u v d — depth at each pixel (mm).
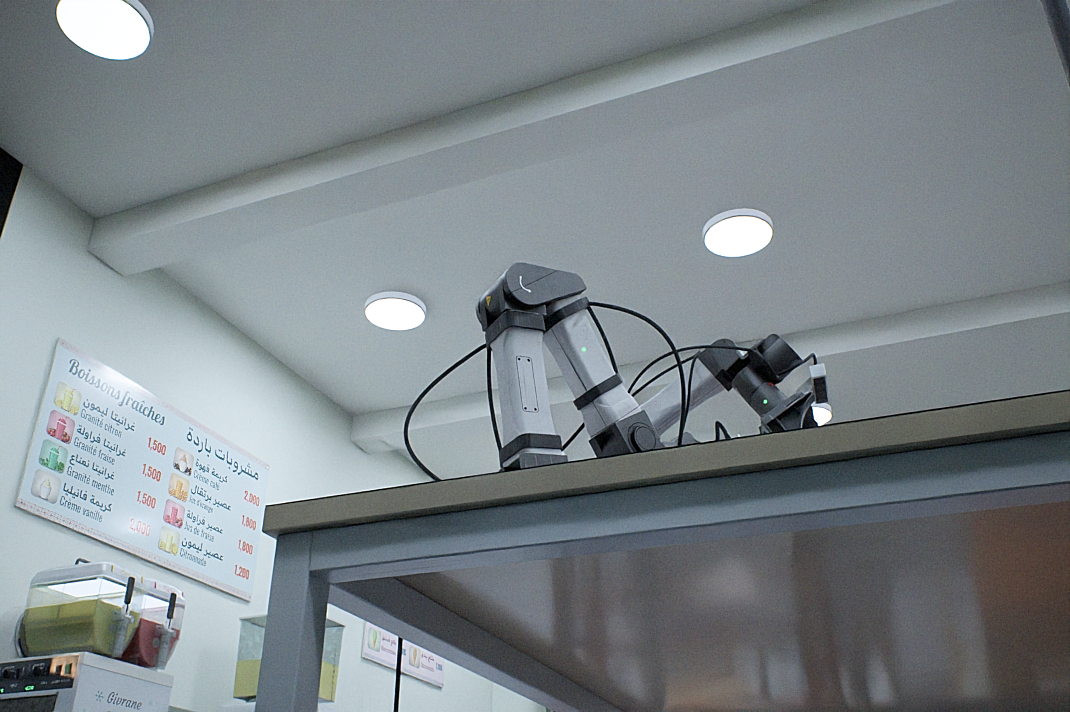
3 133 3750
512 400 1227
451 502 823
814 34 3132
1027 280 4605
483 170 3681
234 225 3989
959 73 3456
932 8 3004
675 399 1799
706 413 5879
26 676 3147
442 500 827
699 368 1787
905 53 3163
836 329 4953
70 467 3842
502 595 1060
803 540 894
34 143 3799
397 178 3724
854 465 724
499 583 1020
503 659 1236
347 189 3783
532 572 985
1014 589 1031
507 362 1248
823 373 1670
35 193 3940
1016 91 3532
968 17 3033
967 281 4615
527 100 3507
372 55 3395
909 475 706
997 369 5377
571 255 4443
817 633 1205
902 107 3605
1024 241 4333
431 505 828
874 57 3179
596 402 1290
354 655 5500
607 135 3509
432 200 4098
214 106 3617
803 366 5020
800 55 3173
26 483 3638
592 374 1297
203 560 4458
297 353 5254
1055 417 678
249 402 5008
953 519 843
